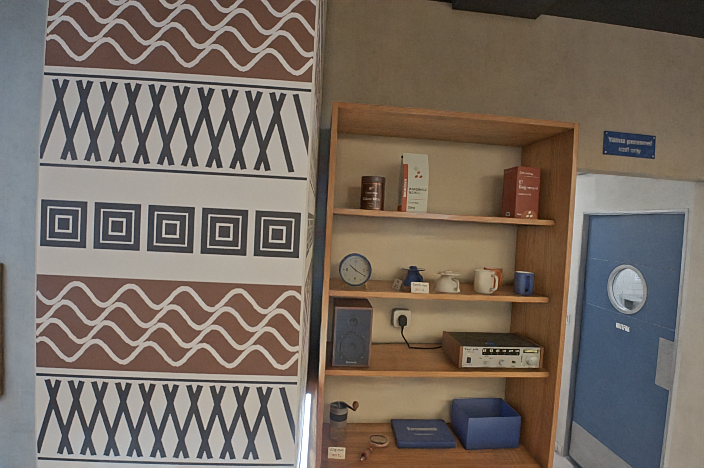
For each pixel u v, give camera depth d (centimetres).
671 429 206.3
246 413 70.1
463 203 176.6
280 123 68.8
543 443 148.2
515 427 160.3
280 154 69.0
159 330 68.2
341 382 174.8
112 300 67.3
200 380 69.2
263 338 69.9
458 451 156.8
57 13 64.7
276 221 69.3
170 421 69.0
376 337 175.4
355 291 143.9
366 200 150.0
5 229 161.1
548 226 154.0
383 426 174.2
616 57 182.2
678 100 185.9
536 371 147.8
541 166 161.1
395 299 175.5
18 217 161.4
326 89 170.8
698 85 186.6
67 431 67.4
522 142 168.5
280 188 69.2
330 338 173.6
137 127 66.7
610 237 268.3
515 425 160.3
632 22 182.3
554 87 179.9
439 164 175.0
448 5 174.2
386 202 173.6
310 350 170.7
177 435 69.2
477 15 175.5
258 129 68.5
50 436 67.2
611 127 183.2
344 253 172.8
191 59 67.0
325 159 171.9
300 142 69.2
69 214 66.2
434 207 175.5
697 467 189.1
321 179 172.1
